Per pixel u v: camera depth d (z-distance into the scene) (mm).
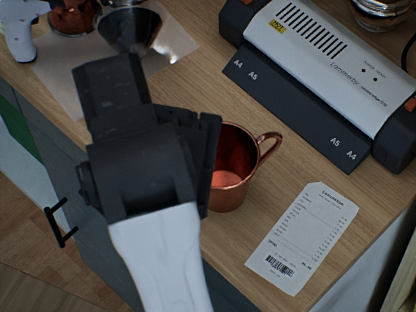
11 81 1258
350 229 1162
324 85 1193
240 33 1242
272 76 1241
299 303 1111
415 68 1287
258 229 1155
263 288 1118
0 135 2083
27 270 2022
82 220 1652
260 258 1136
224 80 1261
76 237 1817
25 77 1247
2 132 2087
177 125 804
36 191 2019
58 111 1224
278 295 1114
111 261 1721
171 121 810
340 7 1333
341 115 1210
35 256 2039
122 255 626
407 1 1248
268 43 1224
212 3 1325
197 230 636
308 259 1138
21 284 1161
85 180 634
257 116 1236
